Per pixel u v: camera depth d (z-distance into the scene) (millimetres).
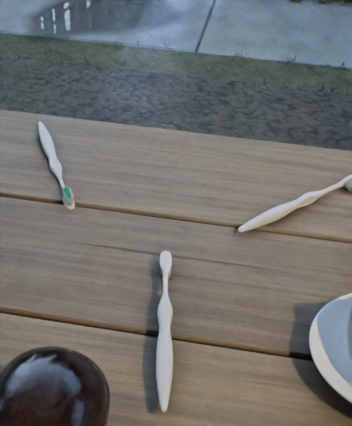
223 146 863
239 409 539
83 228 718
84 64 2814
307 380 565
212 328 609
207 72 2794
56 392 449
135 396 546
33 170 804
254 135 2392
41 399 443
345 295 619
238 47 3012
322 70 2849
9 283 647
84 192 771
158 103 2560
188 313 623
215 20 3264
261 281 661
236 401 545
